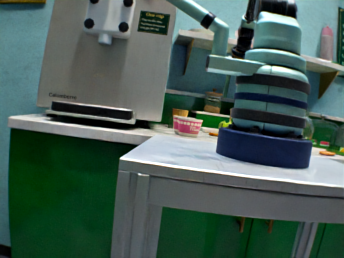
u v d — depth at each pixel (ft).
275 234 3.076
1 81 4.620
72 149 2.761
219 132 1.812
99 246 2.865
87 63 3.217
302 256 2.400
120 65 3.262
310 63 4.612
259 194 1.239
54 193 2.772
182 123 3.145
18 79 4.660
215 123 4.576
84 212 2.821
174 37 4.918
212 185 1.248
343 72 4.690
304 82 1.628
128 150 2.824
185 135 3.151
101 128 2.798
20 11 4.552
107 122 3.635
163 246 2.940
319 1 5.169
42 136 2.717
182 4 1.682
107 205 2.842
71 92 3.222
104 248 2.872
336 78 5.326
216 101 4.623
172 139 2.271
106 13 3.000
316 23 5.193
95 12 2.985
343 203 1.228
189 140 2.372
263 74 1.619
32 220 2.763
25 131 2.692
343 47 5.215
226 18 4.991
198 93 5.039
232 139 1.668
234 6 4.989
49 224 2.788
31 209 2.754
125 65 3.268
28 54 4.646
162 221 2.917
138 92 3.309
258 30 1.745
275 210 1.241
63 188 2.779
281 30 1.652
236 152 1.641
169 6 3.268
